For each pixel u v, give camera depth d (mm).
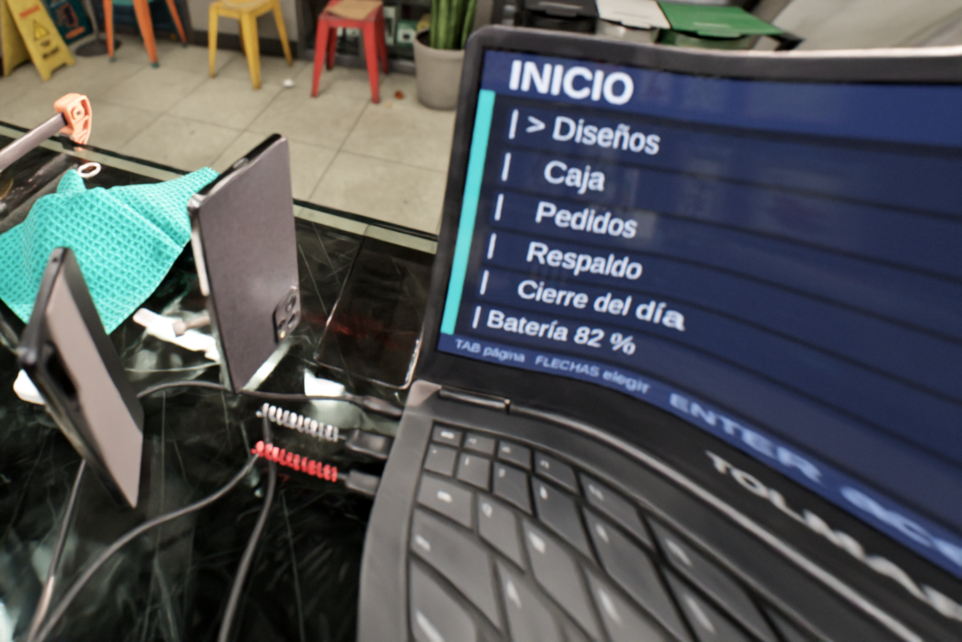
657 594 217
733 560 228
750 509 232
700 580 222
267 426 285
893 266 197
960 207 190
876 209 193
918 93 185
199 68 3154
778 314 209
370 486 244
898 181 190
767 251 204
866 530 222
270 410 291
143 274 401
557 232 240
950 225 191
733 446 227
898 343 202
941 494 212
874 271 198
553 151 234
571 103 226
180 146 2386
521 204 245
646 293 225
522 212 245
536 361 255
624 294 230
